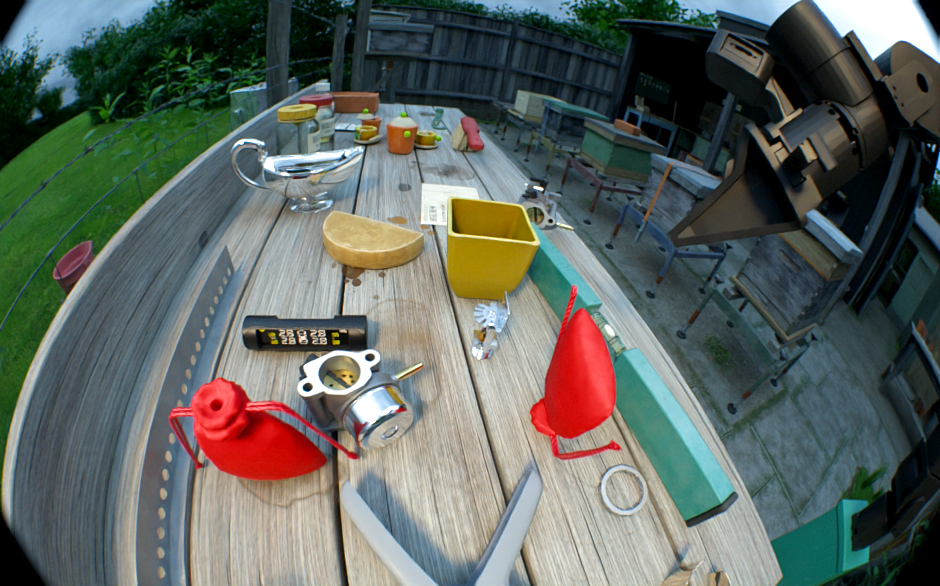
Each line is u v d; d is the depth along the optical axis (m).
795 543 0.164
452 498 0.195
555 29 5.116
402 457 0.214
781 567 0.156
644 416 0.239
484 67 4.536
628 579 0.147
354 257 0.360
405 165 0.658
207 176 0.343
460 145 0.797
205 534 0.123
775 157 0.107
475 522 0.183
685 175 1.520
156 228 0.236
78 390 0.104
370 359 0.222
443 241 0.447
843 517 0.111
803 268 0.893
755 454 0.990
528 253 0.308
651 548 0.166
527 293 0.387
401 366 0.279
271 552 0.134
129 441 0.144
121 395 0.159
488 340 0.277
